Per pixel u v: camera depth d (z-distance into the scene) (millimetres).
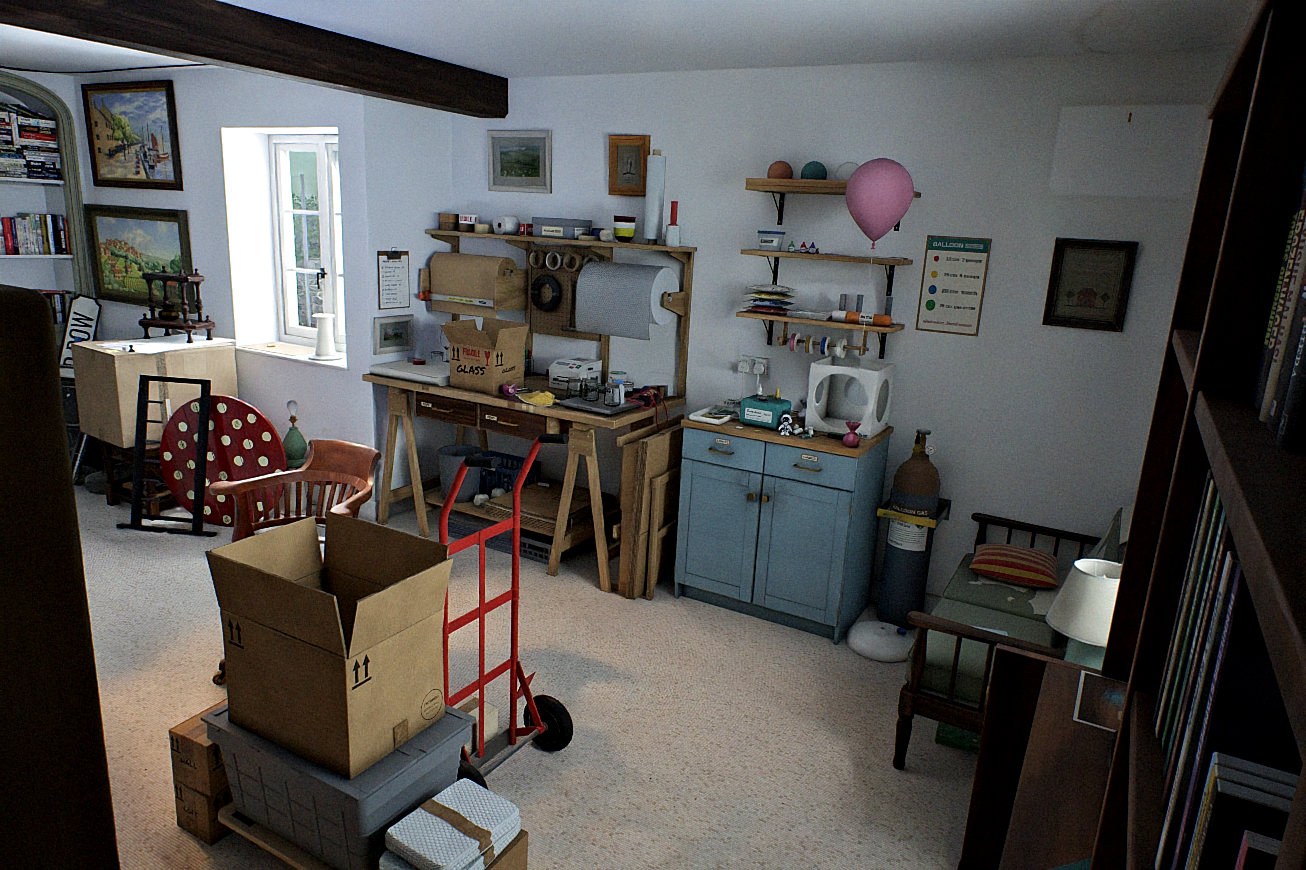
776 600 3797
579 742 2929
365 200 4465
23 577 126
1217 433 462
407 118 4613
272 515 4835
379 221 4561
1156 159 3256
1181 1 2529
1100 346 3470
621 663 3466
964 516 3872
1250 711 405
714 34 3307
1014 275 3579
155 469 4658
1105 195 3361
